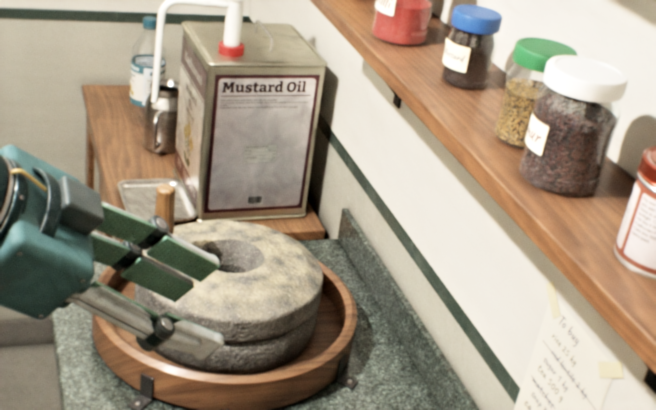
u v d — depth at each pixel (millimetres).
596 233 919
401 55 1300
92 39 2454
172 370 1393
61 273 697
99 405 1401
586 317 1147
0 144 2517
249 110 1853
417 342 1576
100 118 2312
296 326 1485
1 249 671
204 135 1852
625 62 1059
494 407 1368
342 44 1895
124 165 2116
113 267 853
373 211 1774
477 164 1034
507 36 1296
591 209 964
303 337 1519
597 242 903
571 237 905
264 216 1989
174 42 2527
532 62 1024
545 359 1235
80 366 1472
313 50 1923
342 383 1519
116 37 2471
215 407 1410
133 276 859
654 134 1018
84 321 1572
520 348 1295
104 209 788
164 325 777
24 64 2432
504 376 1338
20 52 2413
